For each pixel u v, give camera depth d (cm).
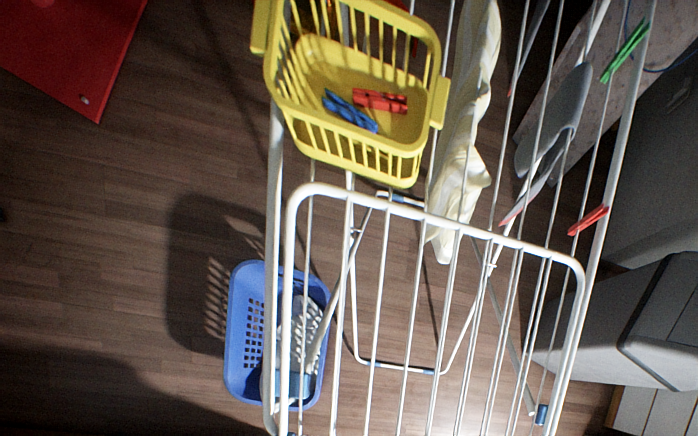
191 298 101.8
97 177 87.0
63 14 74.0
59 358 97.0
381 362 123.2
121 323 98.8
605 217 38.7
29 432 94.6
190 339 105.0
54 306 92.9
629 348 75.4
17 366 94.6
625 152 116.9
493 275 124.1
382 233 110.3
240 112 91.0
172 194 92.7
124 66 81.4
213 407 112.9
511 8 99.4
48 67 76.4
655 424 126.8
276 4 21.2
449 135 41.4
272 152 28.9
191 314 103.0
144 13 79.1
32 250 87.7
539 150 39.4
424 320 122.6
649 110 105.9
